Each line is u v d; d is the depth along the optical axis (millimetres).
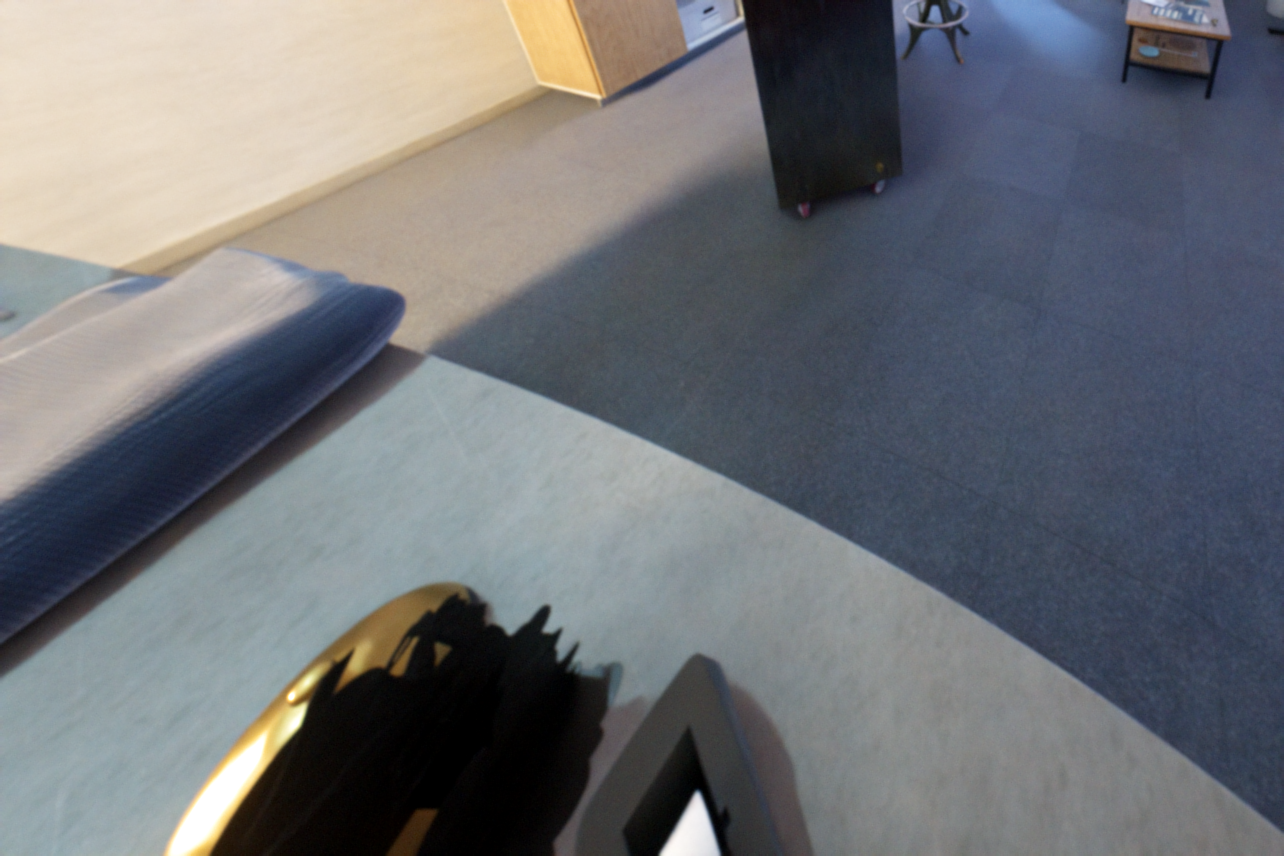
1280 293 1835
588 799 342
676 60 3063
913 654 374
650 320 1688
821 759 345
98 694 402
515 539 429
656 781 311
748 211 2084
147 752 381
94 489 439
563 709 365
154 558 449
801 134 1886
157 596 433
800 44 1752
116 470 444
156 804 366
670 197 2147
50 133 1767
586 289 1787
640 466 460
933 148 2457
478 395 513
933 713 356
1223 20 2879
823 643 378
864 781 339
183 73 1897
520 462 468
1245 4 4173
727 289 1780
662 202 2123
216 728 382
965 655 374
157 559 448
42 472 440
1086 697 363
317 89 2118
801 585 399
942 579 1193
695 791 325
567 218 2053
